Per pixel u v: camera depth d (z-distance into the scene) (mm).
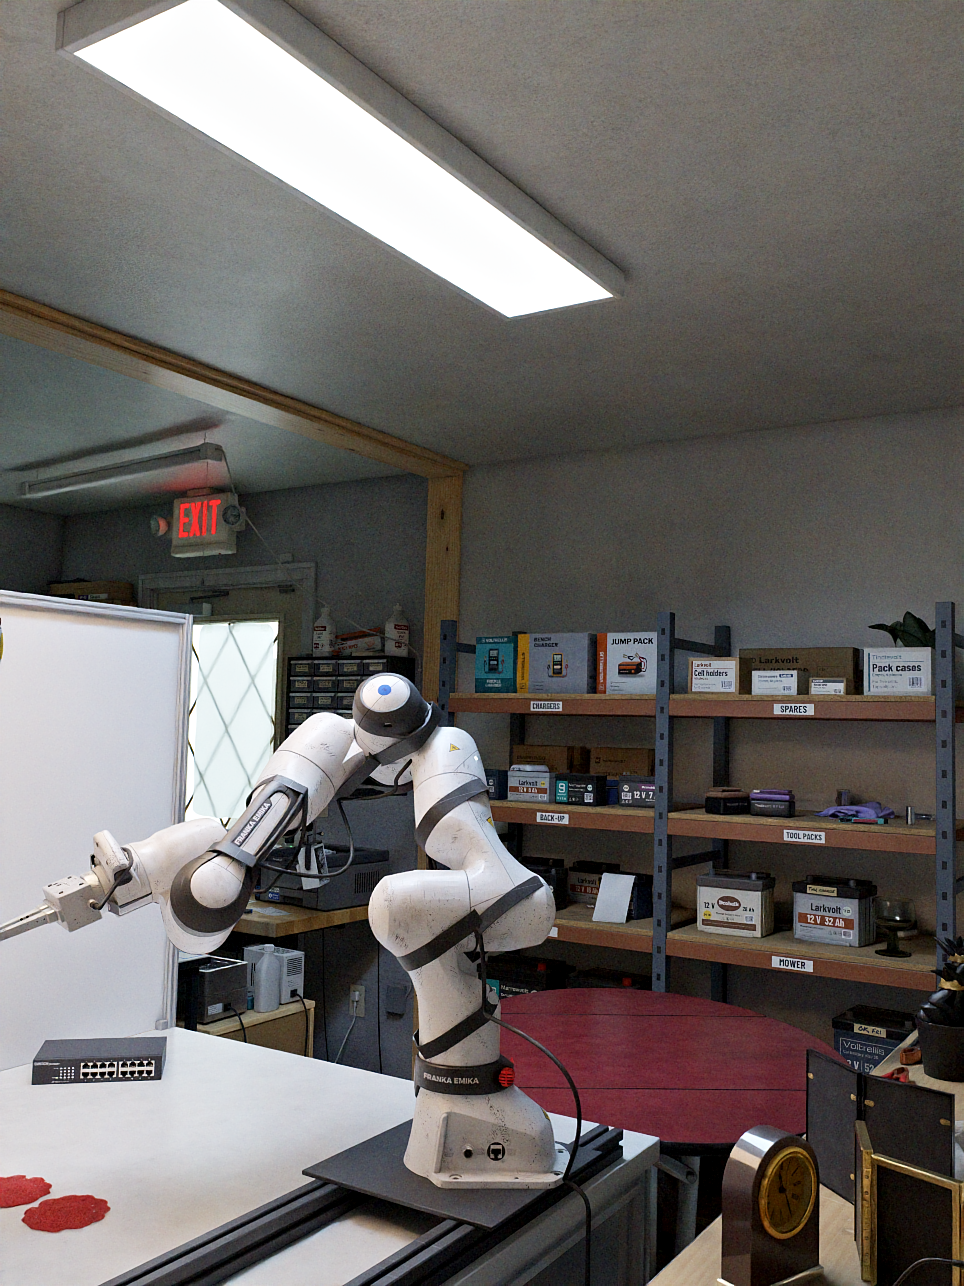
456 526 4337
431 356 3068
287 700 4531
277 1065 2109
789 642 3633
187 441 4071
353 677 4363
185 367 3155
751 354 2988
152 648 2345
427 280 2545
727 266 2429
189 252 2425
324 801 1695
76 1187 1539
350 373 3234
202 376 3225
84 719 2199
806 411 3502
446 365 3142
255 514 4934
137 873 1534
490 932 1523
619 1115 2087
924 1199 1110
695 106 1811
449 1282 1302
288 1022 3458
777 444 3701
